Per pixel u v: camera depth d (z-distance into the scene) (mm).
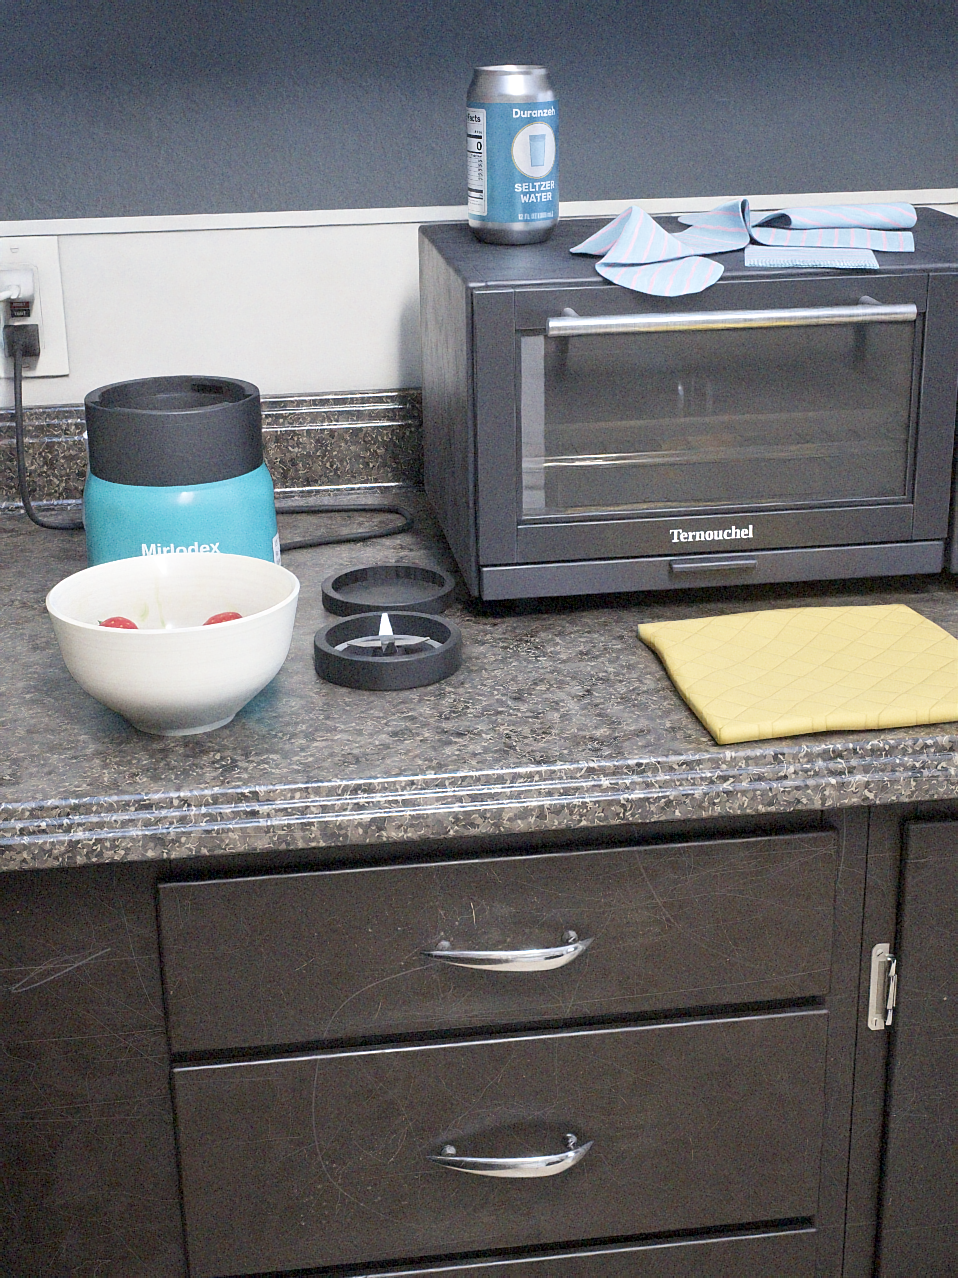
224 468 1276
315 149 1572
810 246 1341
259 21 1533
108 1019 1138
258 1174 1176
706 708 1141
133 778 1087
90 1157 1167
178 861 1110
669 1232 1247
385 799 1082
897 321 1240
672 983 1172
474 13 1554
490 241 1397
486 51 1565
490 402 1262
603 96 1590
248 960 1126
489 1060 1172
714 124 1611
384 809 1083
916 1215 1257
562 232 1452
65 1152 1164
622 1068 1188
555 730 1144
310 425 1630
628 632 1304
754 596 1371
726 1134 1215
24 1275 1189
